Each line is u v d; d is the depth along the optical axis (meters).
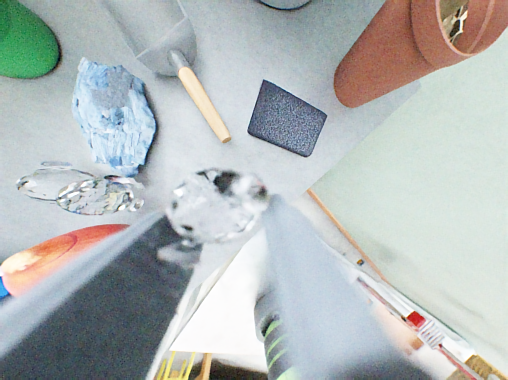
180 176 0.138
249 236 0.176
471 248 0.375
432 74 0.191
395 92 0.175
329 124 0.163
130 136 0.104
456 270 0.500
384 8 0.093
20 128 0.102
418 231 0.484
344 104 0.159
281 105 0.133
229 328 0.315
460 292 0.603
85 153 0.115
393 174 0.372
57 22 0.094
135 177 0.128
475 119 0.195
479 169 0.234
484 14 0.092
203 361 1.245
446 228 0.384
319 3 0.129
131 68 0.109
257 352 0.364
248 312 0.317
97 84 0.089
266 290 0.313
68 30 0.096
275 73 0.135
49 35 0.090
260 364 1.578
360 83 0.127
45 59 0.092
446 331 1.238
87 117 0.090
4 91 0.096
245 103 0.135
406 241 0.598
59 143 0.109
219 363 1.397
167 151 0.129
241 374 1.537
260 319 0.273
